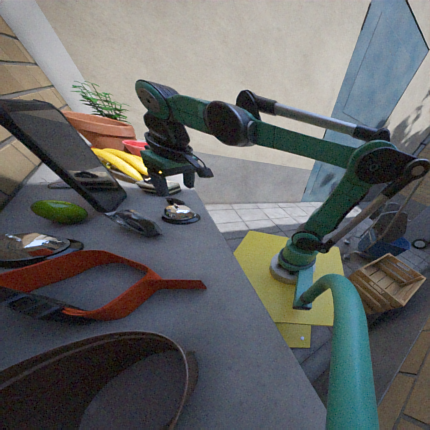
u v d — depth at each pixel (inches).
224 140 7.48
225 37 31.41
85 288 8.68
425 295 35.17
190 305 9.47
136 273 10.10
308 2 32.89
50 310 6.02
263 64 37.10
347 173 7.67
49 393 4.64
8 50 19.57
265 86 40.54
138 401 6.10
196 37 29.81
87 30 24.61
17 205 11.68
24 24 22.26
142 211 14.91
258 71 37.66
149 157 8.84
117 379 6.39
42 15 22.34
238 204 67.21
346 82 49.42
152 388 6.45
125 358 6.23
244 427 6.37
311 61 40.94
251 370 7.84
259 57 35.88
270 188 69.73
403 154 5.92
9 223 10.42
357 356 3.34
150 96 6.69
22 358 6.21
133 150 19.81
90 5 23.30
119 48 27.04
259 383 7.54
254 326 9.52
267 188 68.88
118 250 11.03
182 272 11.04
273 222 63.51
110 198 13.65
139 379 6.55
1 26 20.32
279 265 16.14
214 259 12.73
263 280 16.24
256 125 7.57
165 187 10.87
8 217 10.73
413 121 79.81
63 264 8.30
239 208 64.70
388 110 66.54
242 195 65.37
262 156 55.68
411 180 6.14
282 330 30.45
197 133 41.59
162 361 7.16
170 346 6.48
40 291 8.03
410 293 30.34
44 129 9.25
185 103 6.84
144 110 33.99
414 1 41.19
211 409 6.50
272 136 7.84
